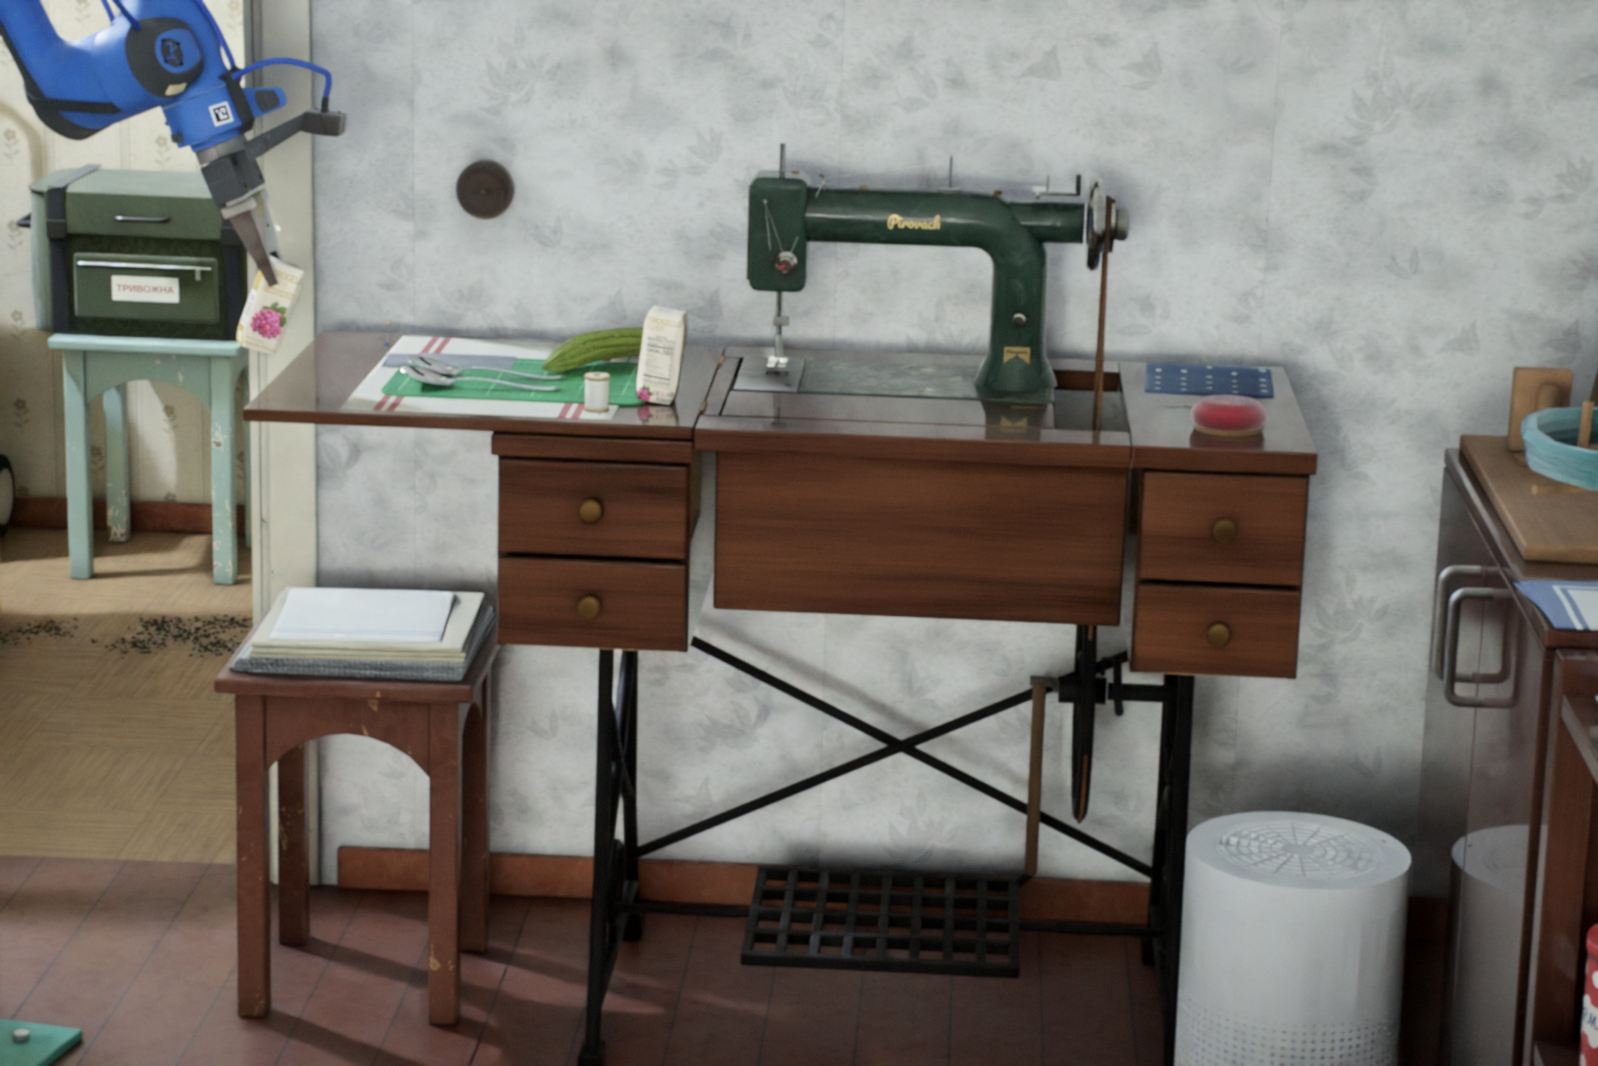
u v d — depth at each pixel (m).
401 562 4.301
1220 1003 3.603
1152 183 4.128
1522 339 4.150
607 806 3.841
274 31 4.132
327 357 3.949
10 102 5.931
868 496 3.699
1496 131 4.090
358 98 4.157
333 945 4.211
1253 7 4.069
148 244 5.647
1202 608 3.672
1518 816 3.094
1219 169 4.119
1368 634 4.253
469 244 4.194
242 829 3.932
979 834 4.348
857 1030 3.996
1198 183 4.125
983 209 3.843
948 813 4.344
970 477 3.687
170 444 6.068
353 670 3.885
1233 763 4.305
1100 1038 3.996
